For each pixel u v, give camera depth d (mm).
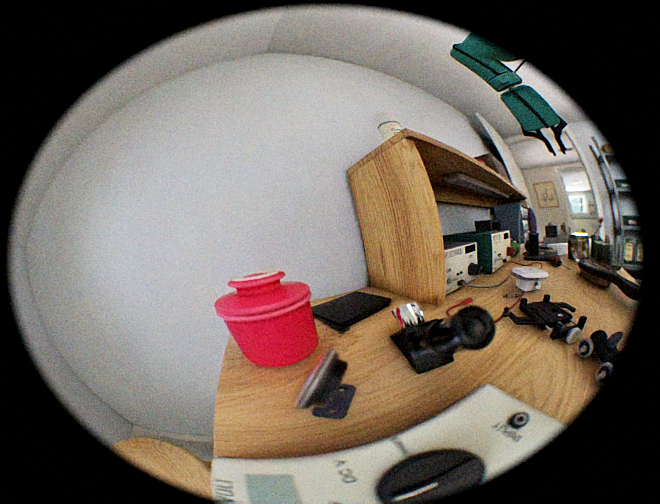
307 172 346
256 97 267
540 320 88
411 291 277
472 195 536
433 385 88
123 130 137
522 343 85
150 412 190
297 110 314
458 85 342
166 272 267
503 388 51
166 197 250
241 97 252
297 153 333
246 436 52
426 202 205
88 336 151
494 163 391
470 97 427
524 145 775
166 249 264
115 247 212
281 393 106
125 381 184
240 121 273
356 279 408
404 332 136
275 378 128
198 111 223
